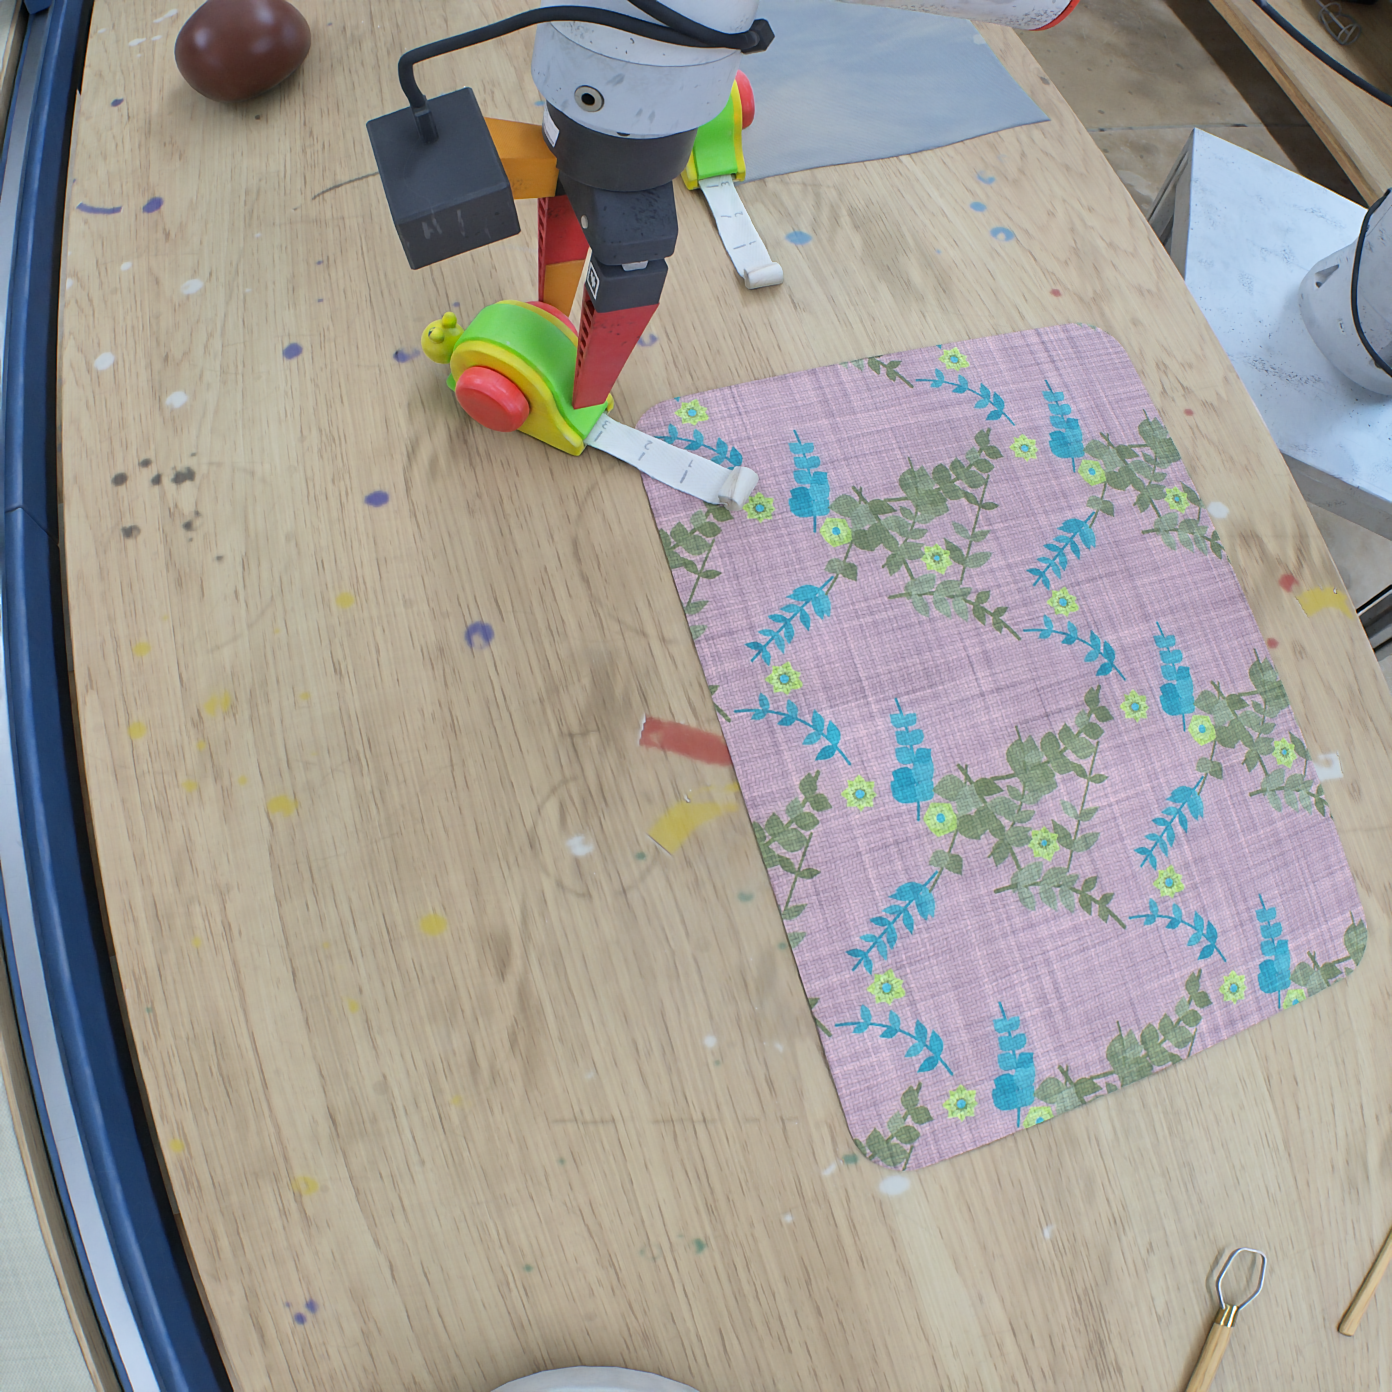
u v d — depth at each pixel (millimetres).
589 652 542
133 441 567
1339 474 823
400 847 506
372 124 398
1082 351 618
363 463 568
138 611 535
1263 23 1725
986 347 613
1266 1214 467
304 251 613
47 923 491
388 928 494
